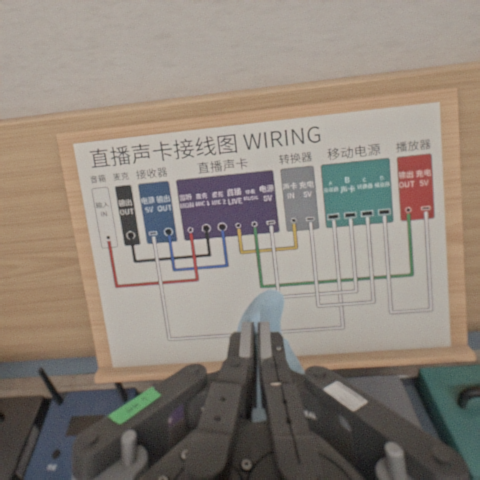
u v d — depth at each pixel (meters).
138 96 0.388
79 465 0.107
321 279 0.394
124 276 0.408
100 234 0.403
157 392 0.134
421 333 0.395
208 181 0.387
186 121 0.380
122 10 0.346
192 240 0.397
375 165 0.373
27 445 0.463
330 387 0.130
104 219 0.400
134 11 0.347
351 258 0.388
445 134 0.365
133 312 0.414
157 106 0.374
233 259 0.397
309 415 0.133
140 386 0.513
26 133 0.391
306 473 0.088
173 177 0.389
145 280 0.407
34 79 0.381
